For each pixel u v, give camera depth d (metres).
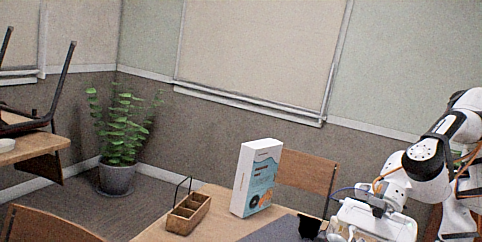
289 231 1.453
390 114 2.753
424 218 2.793
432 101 2.650
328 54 2.789
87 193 3.023
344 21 2.711
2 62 2.386
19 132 1.961
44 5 2.614
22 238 1.103
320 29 2.779
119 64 3.441
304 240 1.410
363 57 2.750
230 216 1.488
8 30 2.160
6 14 2.334
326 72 2.814
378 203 0.973
